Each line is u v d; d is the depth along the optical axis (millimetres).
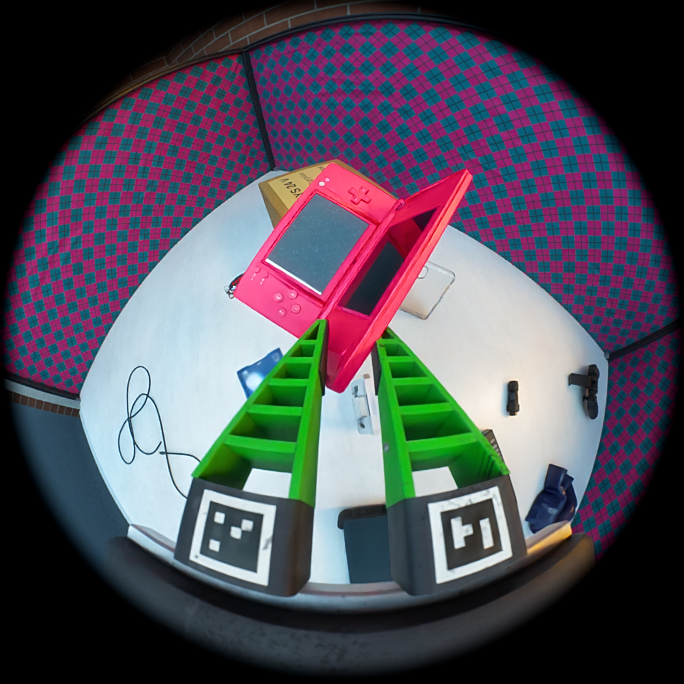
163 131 256
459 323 414
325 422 353
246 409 54
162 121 228
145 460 309
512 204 345
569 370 354
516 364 373
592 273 278
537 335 396
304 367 73
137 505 256
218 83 247
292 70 263
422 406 54
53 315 214
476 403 351
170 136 287
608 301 269
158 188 378
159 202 412
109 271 371
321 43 165
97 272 330
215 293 464
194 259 519
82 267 272
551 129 129
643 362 175
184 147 353
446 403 54
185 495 288
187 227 565
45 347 198
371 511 266
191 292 472
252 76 288
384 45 143
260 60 227
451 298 437
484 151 284
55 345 238
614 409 250
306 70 258
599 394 313
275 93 355
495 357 383
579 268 306
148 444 325
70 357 305
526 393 348
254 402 57
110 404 355
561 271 361
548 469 265
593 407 260
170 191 422
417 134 344
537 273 432
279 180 384
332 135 460
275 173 691
